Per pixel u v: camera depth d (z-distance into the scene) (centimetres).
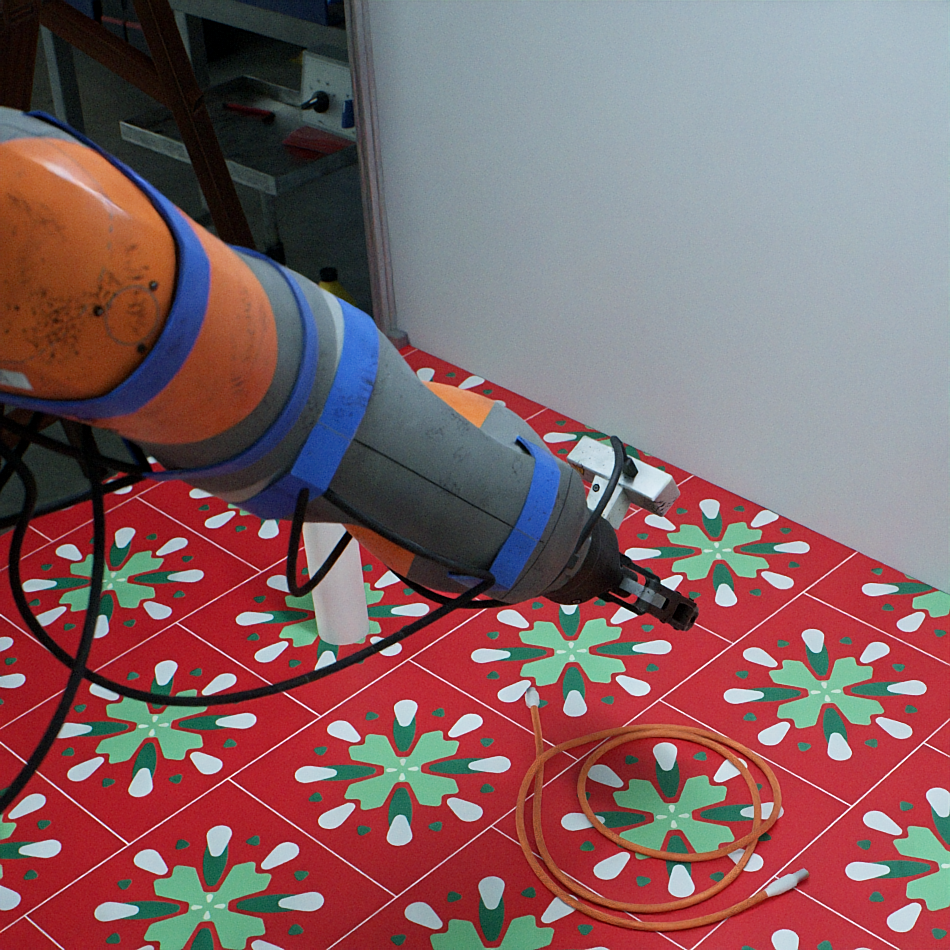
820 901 140.6
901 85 143.7
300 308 90.7
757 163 158.4
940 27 138.1
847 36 144.4
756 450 178.7
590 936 137.2
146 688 158.4
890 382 162.3
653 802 148.8
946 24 137.6
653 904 139.1
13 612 166.7
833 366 165.9
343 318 96.1
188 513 179.9
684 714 157.4
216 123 309.7
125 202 74.9
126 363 76.6
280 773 150.3
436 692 158.9
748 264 165.8
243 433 89.3
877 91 145.6
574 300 184.4
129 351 76.3
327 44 250.1
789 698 159.5
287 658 162.1
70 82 310.2
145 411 80.2
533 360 194.0
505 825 146.2
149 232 75.4
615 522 131.2
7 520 89.4
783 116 153.5
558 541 111.9
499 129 177.7
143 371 76.9
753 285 166.9
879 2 140.5
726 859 143.9
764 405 174.6
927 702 159.6
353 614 162.0
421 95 182.5
